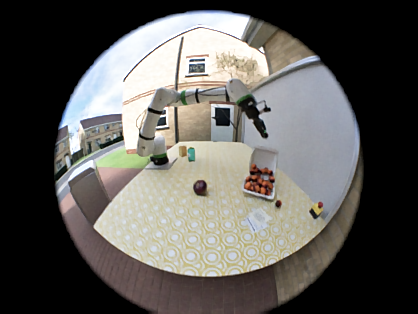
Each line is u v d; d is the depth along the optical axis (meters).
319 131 0.284
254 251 0.218
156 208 0.394
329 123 0.181
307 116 0.358
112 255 0.391
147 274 0.421
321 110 0.212
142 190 0.502
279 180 0.606
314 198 0.336
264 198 0.457
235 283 0.438
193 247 0.249
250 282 0.410
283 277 0.256
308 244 0.256
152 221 0.325
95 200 0.643
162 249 0.224
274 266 0.483
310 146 0.390
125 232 0.235
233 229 0.315
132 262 0.479
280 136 0.733
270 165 0.585
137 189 0.504
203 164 0.861
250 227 0.313
